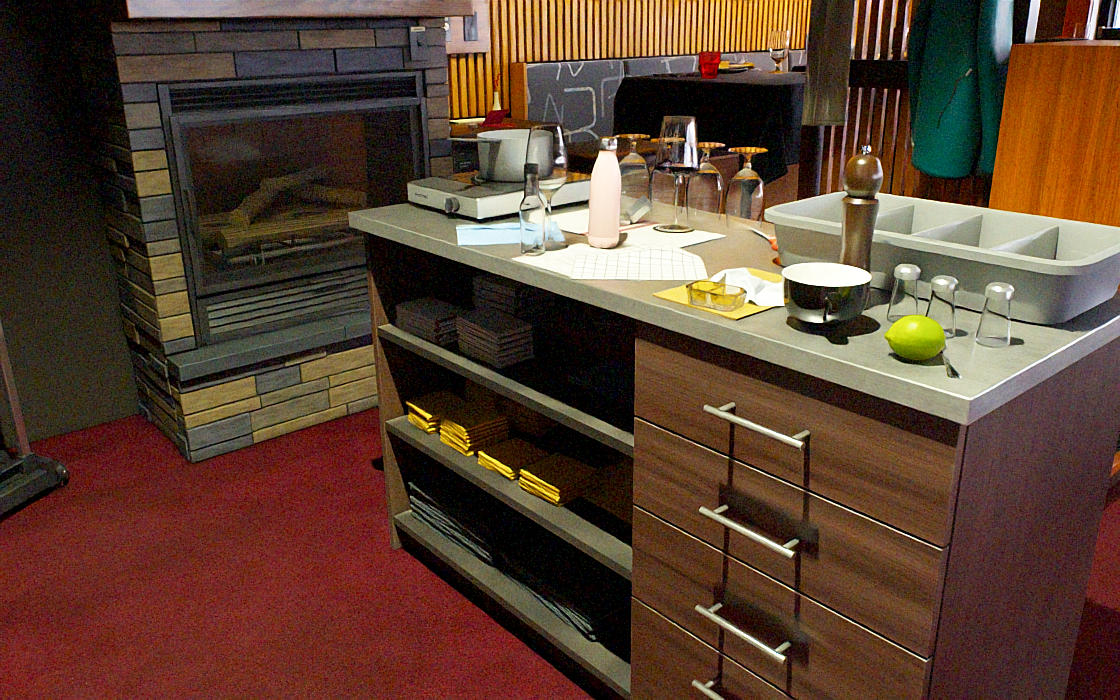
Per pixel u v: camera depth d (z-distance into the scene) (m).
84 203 2.962
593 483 1.913
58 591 2.226
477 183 2.078
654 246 1.717
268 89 2.847
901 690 1.205
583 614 1.861
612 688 1.763
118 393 3.179
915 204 1.630
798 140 3.120
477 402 2.193
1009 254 1.246
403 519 2.335
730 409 1.312
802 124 2.873
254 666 1.957
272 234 3.047
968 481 1.107
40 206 2.881
